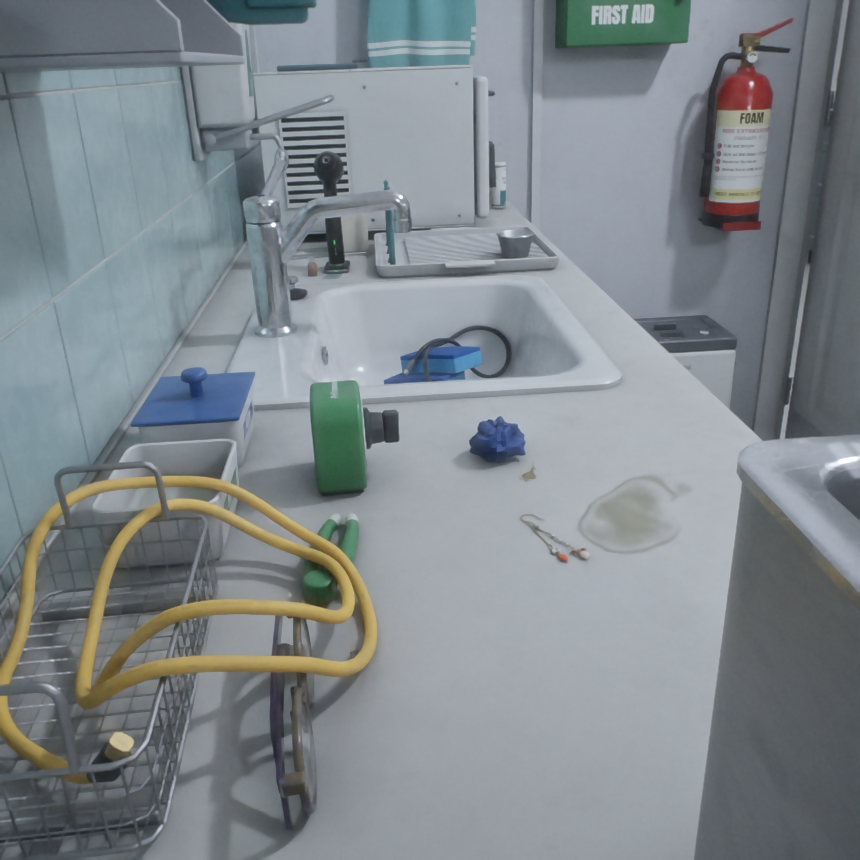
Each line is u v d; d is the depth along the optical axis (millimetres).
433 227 1642
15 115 611
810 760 219
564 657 481
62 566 587
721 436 751
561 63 2118
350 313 1266
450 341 1212
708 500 644
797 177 2266
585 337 999
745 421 2568
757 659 248
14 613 538
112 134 839
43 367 632
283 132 1546
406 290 1270
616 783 396
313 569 549
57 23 411
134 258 889
